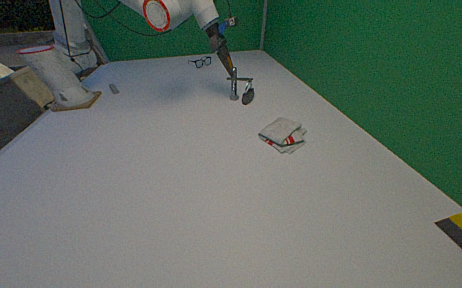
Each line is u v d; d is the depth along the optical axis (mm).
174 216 367
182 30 1163
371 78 515
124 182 436
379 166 452
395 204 373
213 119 639
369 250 310
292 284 277
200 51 1282
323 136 549
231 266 297
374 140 528
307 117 631
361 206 372
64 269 301
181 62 1165
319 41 708
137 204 390
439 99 373
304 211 367
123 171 463
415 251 307
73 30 639
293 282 279
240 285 278
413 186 405
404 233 329
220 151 511
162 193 409
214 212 371
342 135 550
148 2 437
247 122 618
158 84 896
